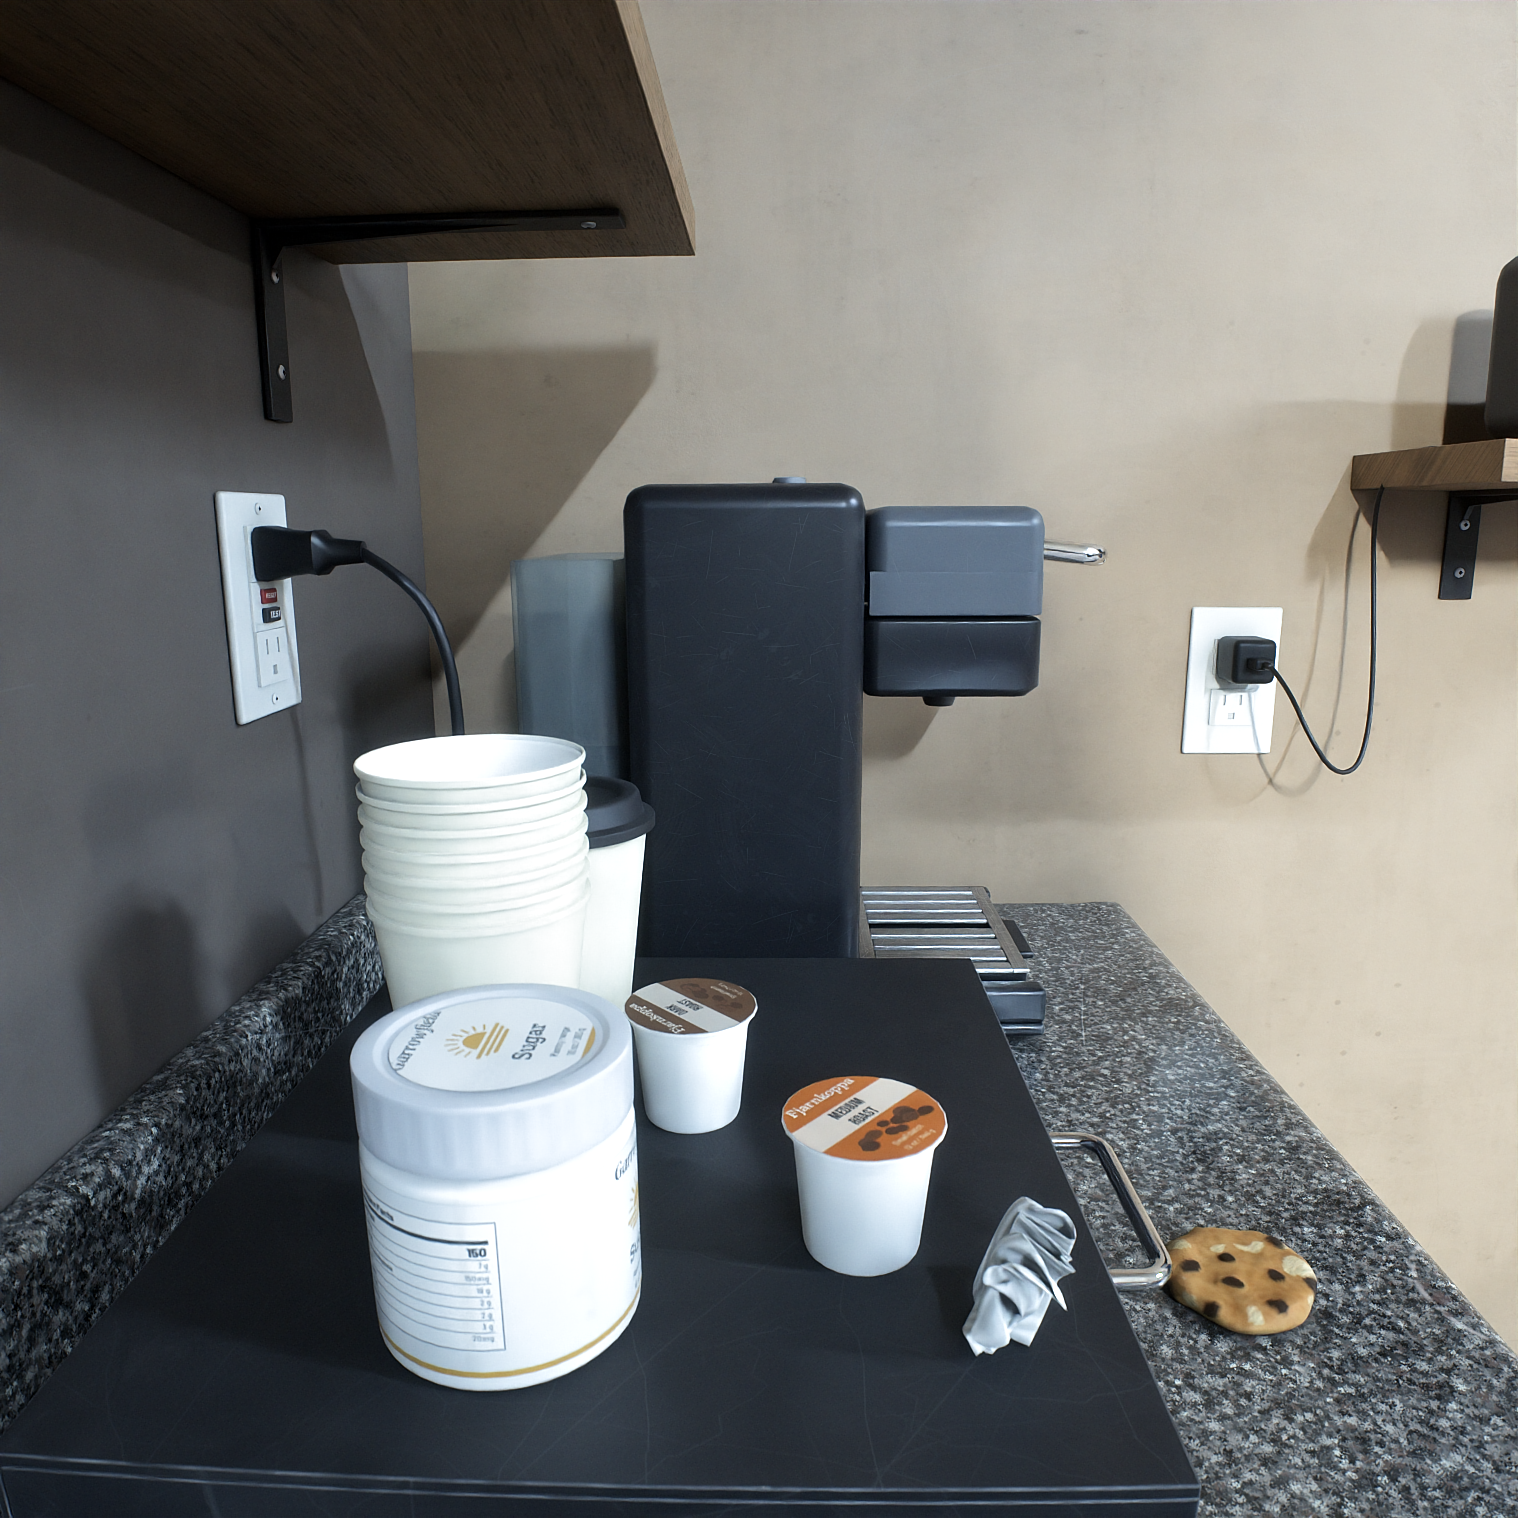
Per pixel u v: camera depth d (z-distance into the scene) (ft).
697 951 2.070
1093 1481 0.827
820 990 1.747
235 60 1.156
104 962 1.402
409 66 1.190
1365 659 2.714
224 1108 1.565
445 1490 0.835
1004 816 2.821
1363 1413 1.180
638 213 1.793
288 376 1.897
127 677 1.457
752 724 1.974
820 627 1.934
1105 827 2.822
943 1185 1.222
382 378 2.411
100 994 1.392
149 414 1.501
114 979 1.423
